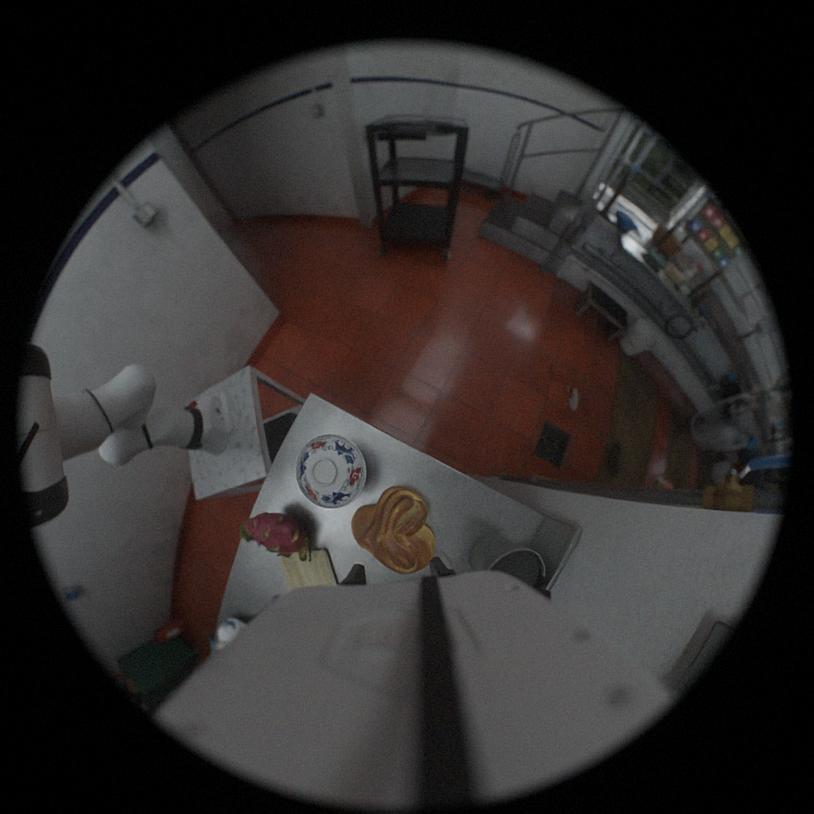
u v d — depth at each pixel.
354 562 0.351
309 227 1.631
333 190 1.212
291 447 0.388
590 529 0.241
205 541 1.158
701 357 0.829
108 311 0.289
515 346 1.327
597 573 0.184
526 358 1.311
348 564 0.351
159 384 0.697
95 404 0.139
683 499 0.140
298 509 0.369
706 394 0.949
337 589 0.070
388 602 0.059
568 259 1.234
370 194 1.221
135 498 0.663
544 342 1.331
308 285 1.465
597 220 0.769
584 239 0.978
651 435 1.188
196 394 0.969
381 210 1.062
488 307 1.381
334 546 0.357
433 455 1.229
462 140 0.505
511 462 1.209
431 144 1.147
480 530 0.355
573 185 1.009
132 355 0.489
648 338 1.125
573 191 0.979
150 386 0.271
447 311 1.379
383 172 0.862
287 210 1.537
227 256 0.706
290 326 1.402
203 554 1.139
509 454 1.217
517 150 1.073
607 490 0.305
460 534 0.355
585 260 1.109
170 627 0.788
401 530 0.316
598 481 1.161
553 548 0.282
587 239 0.960
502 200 1.429
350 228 1.587
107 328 0.315
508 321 1.360
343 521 0.364
